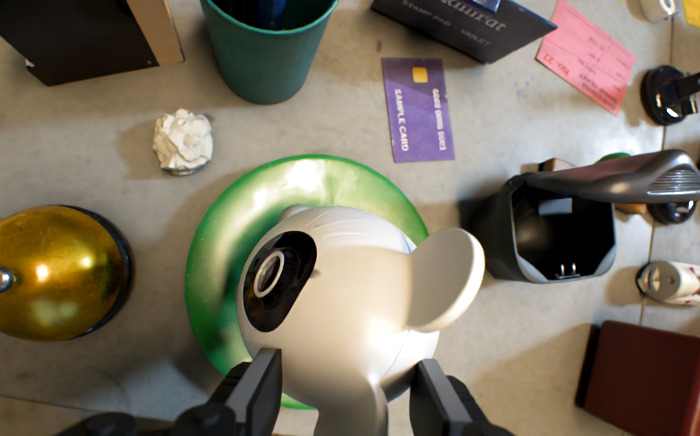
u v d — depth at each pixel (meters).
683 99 0.315
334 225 0.126
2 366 0.205
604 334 0.299
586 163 0.320
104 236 0.200
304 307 0.107
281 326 0.110
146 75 0.233
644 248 0.333
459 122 0.289
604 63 0.331
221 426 0.068
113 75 0.228
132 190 0.228
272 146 0.251
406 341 0.103
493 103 0.298
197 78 0.241
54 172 0.217
